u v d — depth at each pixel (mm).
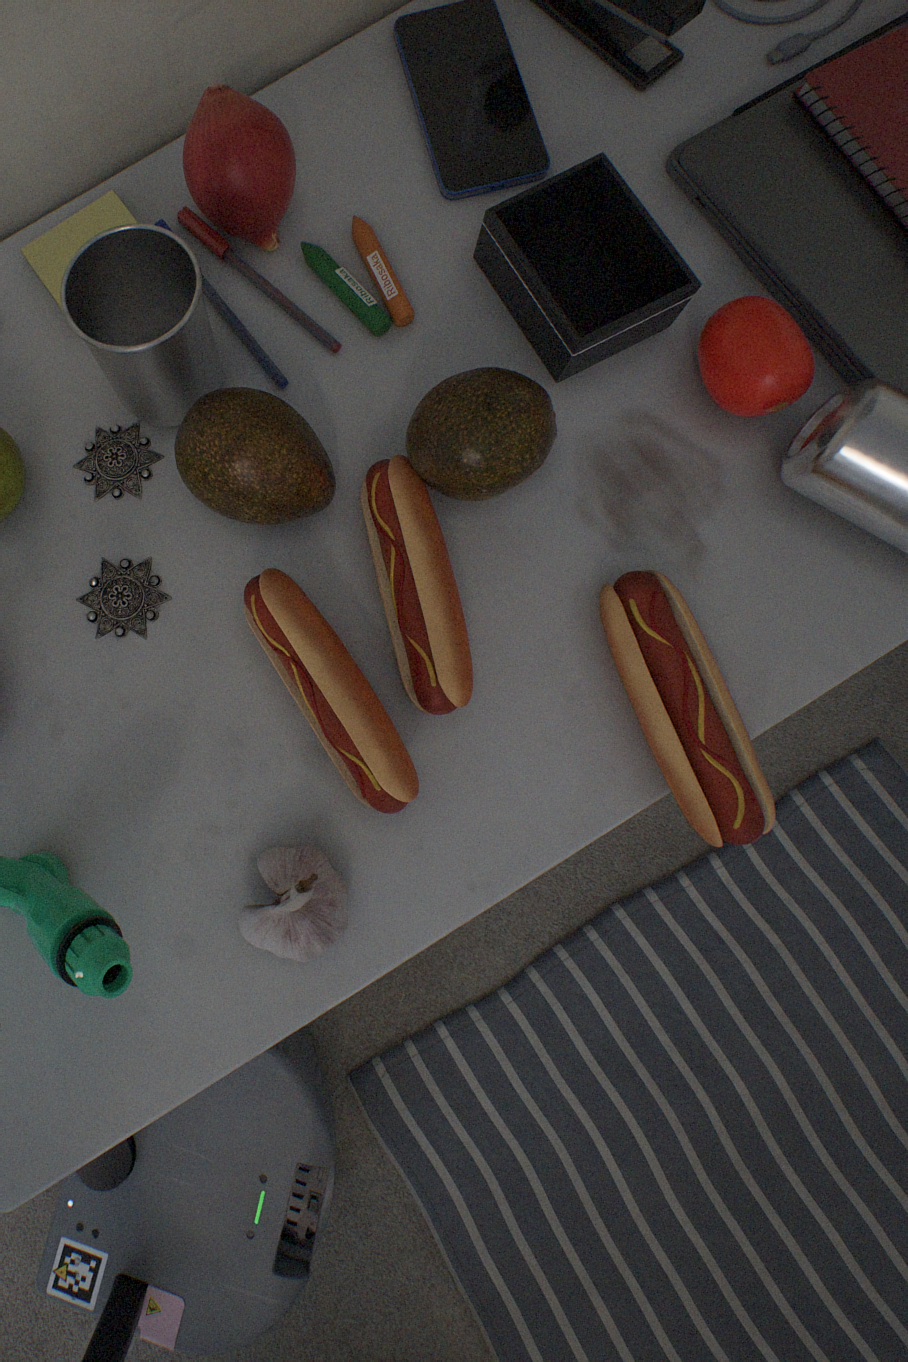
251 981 407
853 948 1020
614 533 443
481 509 454
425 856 413
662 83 507
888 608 419
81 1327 1013
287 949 377
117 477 479
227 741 437
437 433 393
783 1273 947
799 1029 1004
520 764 419
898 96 454
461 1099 1023
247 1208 886
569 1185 991
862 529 430
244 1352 989
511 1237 982
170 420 469
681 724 390
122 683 451
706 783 383
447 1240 986
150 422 474
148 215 523
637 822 1087
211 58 515
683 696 389
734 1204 969
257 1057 922
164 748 440
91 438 489
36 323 512
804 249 451
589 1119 1003
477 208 500
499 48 516
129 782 437
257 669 445
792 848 1051
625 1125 996
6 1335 1019
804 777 1079
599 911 1066
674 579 433
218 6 485
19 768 445
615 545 441
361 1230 1007
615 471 451
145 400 443
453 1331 972
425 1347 971
